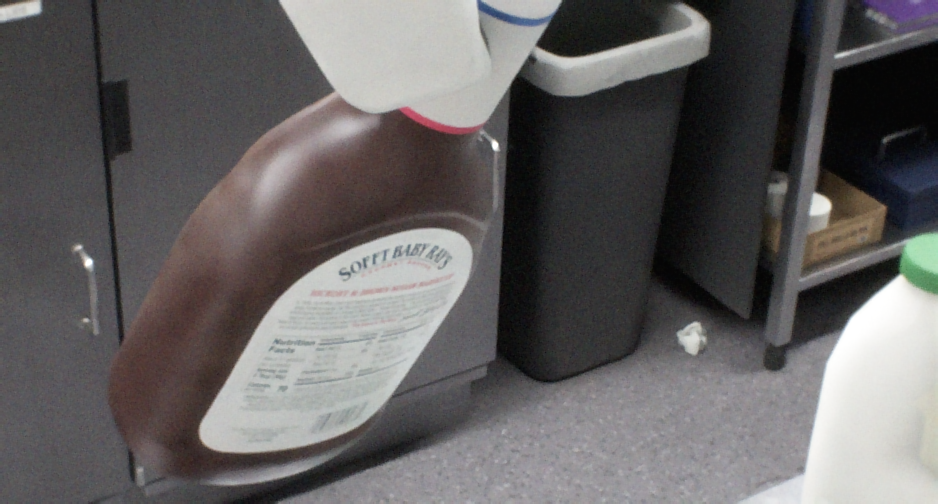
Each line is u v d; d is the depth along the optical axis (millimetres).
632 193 2637
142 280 2167
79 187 2056
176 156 2108
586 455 2628
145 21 2001
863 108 3201
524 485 2568
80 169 2046
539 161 2549
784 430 2691
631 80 2514
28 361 2132
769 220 2783
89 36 1971
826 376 964
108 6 1967
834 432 962
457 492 2551
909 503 948
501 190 2420
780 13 2560
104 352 2187
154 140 2081
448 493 2548
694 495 2560
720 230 2815
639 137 2583
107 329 2173
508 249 2703
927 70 3045
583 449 2640
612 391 2760
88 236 2095
